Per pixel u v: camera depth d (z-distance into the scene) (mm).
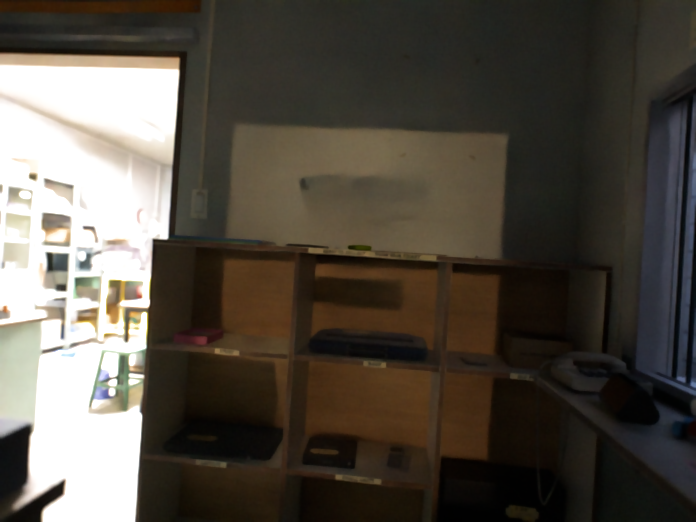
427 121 1914
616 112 1574
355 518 1908
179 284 1855
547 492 1630
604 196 1625
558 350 1614
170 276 1777
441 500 1743
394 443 1897
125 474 2609
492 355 1843
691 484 705
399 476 1609
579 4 1864
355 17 1948
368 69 1940
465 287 1879
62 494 626
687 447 862
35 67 4123
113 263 7091
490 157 1889
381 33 1937
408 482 1572
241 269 1967
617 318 1456
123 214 7268
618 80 1574
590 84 1813
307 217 1955
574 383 1206
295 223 1960
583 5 1863
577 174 1856
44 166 5042
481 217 1889
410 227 1915
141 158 7632
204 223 1997
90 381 4344
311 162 1957
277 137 1972
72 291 5540
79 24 2063
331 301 1929
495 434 1860
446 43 1911
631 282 1402
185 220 2005
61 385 4166
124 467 2692
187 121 2010
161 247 1696
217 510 1962
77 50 2055
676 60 1239
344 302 1924
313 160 1956
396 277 1905
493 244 1883
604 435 932
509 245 1877
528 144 1875
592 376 1226
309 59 1964
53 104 5193
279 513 1609
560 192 1861
